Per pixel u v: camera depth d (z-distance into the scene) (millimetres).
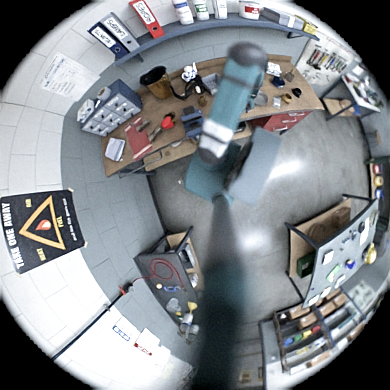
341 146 991
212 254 104
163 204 1831
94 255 663
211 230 173
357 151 812
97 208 836
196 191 579
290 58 390
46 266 274
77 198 665
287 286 1485
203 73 666
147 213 1530
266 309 1614
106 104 562
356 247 446
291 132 1285
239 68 163
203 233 1740
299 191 1357
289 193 1402
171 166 1742
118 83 514
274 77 500
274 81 516
